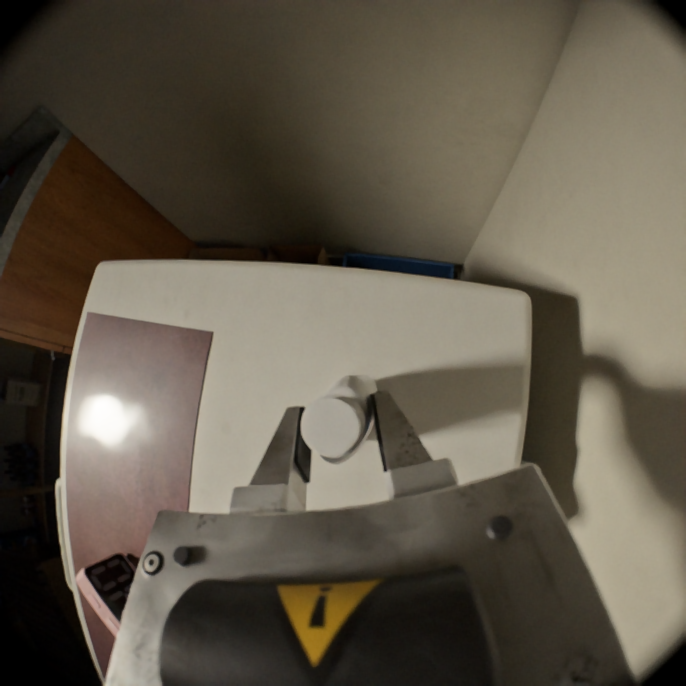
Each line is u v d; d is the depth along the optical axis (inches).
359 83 15.54
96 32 8.07
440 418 8.81
